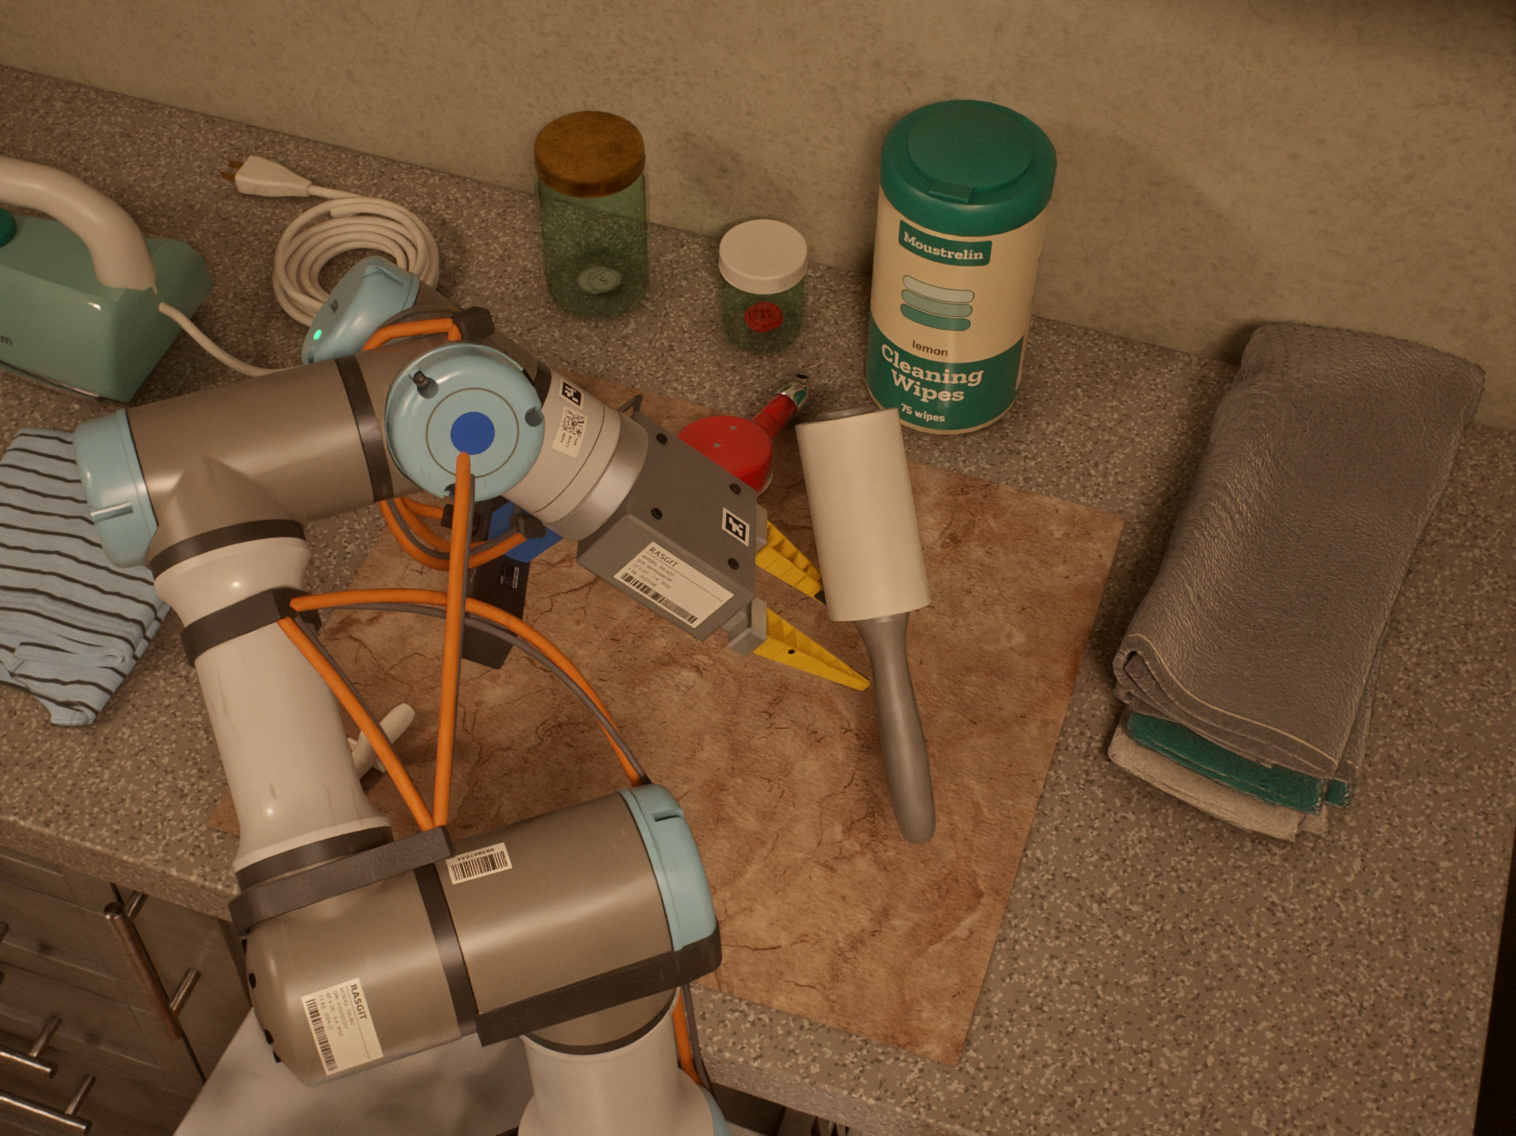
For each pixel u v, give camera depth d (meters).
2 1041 1.615
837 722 1.206
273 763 0.796
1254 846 1.157
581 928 0.788
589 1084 0.860
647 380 1.380
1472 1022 1.091
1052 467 1.333
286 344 1.399
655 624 1.250
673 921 0.797
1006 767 1.187
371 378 0.832
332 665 0.803
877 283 1.288
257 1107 1.185
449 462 0.824
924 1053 1.076
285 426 0.820
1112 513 1.306
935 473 1.326
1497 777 1.186
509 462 0.831
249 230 1.470
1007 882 1.140
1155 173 1.310
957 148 1.216
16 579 1.242
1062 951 1.116
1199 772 1.144
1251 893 1.139
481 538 1.003
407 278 0.918
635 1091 0.872
